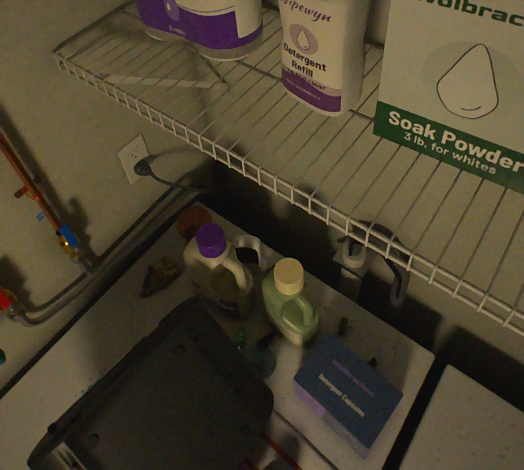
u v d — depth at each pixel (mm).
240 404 819
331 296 1107
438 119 545
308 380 909
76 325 1104
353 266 1120
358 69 613
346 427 851
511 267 887
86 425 727
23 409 988
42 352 1109
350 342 1032
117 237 1166
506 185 547
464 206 867
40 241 969
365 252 1113
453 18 457
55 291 1063
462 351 1181
